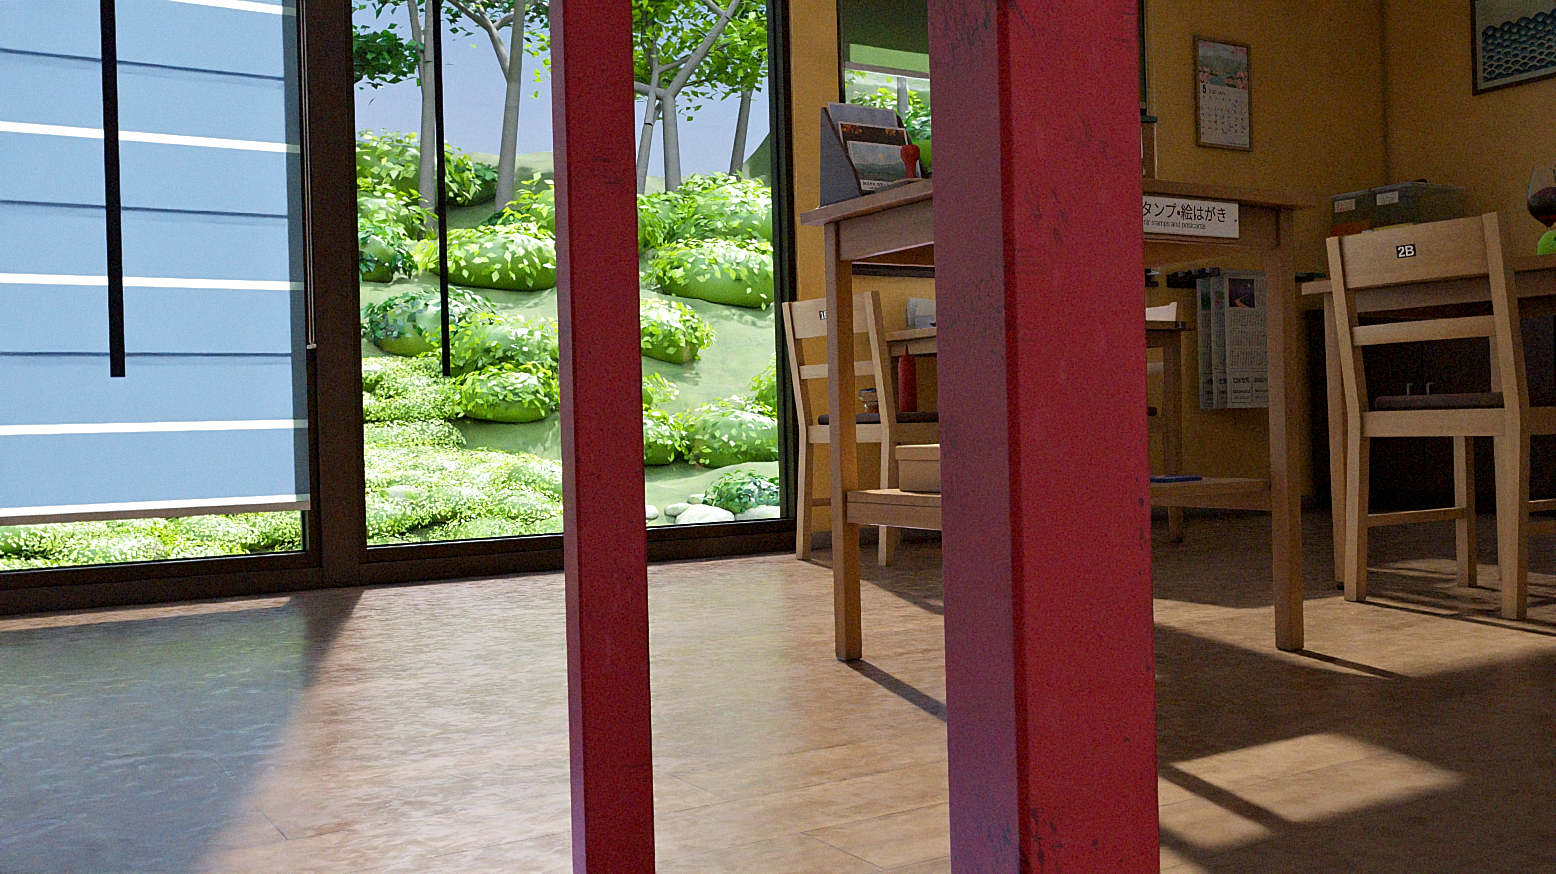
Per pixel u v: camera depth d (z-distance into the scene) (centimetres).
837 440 246.9
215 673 251.6
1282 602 245.6
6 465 347.5
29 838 149.5
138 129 364.5
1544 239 299.4
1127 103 23.8
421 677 241.8
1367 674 221.4
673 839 142.8
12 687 242.8
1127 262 23.8
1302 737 180.0
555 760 178.4
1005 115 23.0
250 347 378.2
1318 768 164.2
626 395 54.5
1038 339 23.1
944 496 25.2
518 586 379.4
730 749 181.8
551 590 367.8
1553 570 352.5
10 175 349.0
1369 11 630.5
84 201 357.6
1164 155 561.2
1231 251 254.6
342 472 389.9
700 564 426.3
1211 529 503.8
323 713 212.7
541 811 154.7
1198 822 143.8
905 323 492.8
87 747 193.4
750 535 458.6
